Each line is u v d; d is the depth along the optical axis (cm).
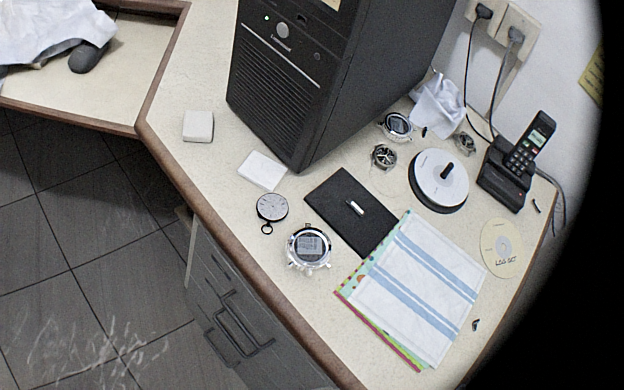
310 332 36.1
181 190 54.1
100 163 145.9
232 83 60.6
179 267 114.2
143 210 130.7
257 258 44.7
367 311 36.9
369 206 48.6
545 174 47.7
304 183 53.3
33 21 91.3
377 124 61.0
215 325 79.5
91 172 142.6
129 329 97.1
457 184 48.7
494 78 59.8
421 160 53.2
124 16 102.4
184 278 111.1
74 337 93.7
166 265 114.7
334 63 40.4
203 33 81.3
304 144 49.4
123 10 102.9
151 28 98.2
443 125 57.7
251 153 57.2
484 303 33.2
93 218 127.5
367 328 35.3
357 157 56.5
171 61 74.3
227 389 81.4
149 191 136.9
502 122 59.6
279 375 55.3
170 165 56.4
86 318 99.1
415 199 49.4
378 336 34.0
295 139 50.8
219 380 83.9
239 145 59.1
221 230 48.2
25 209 128.3
